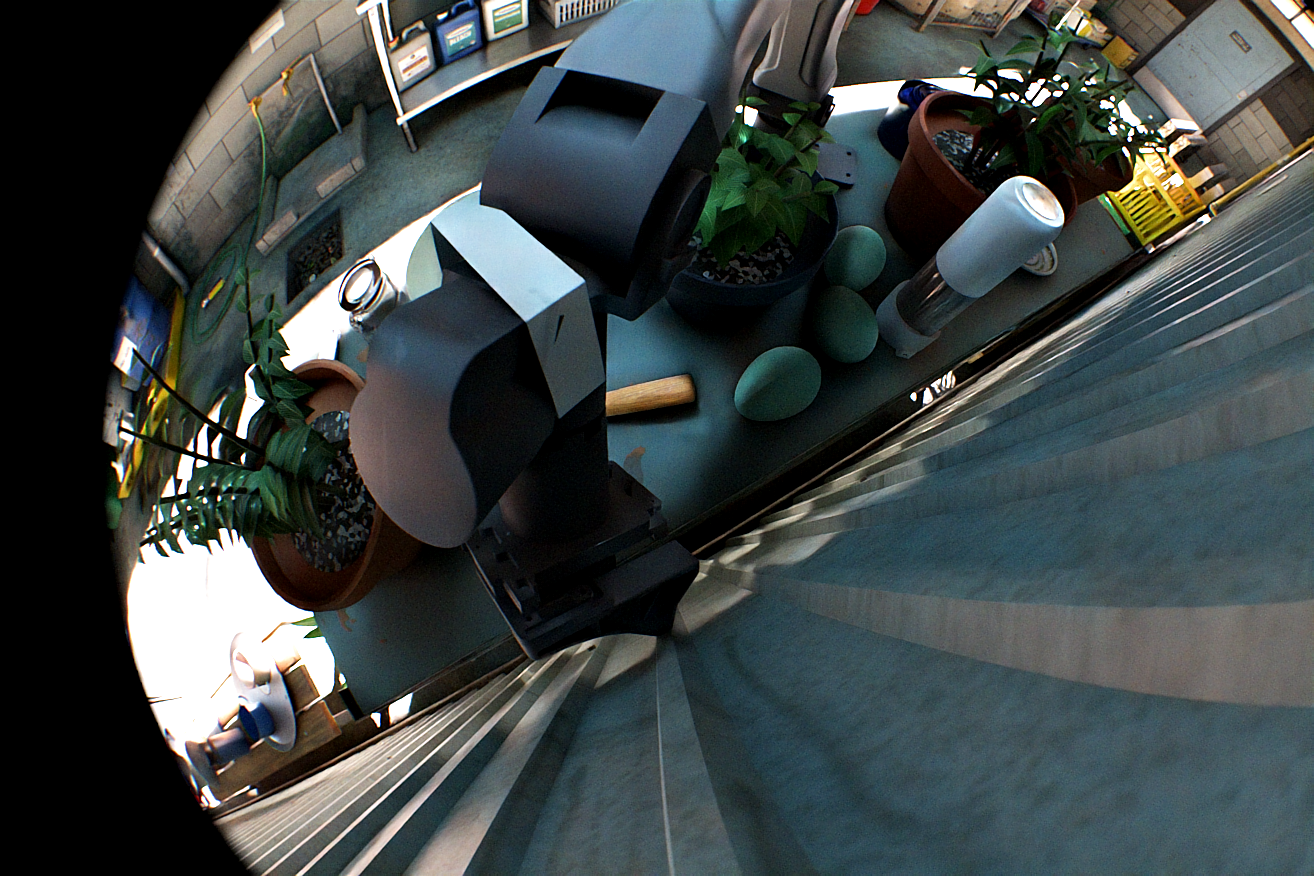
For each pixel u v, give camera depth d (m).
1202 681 0.052
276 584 0.201
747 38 0.139
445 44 0.975
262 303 0.961
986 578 0.130
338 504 0.260
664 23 0.119
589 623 0.214
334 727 0.552
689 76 0.127
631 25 0.119
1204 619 0.055
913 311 0.459
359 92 1.007
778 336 0.490
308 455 0.195
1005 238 0.322
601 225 0.144
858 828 0.076
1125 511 0.132
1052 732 0.072
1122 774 0.051
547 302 0.133
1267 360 0.130
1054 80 0.279
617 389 0.443
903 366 0.517
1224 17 1.353
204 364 0.813
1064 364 0.473
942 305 0.427
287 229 0.993
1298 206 0.266
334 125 1.041
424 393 0.105
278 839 0.112
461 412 0.113
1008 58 2.176
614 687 0.318
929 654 0.134
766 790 0.106
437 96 1.056
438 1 0.876
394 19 0.786
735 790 0.100
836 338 0.451
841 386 0.496
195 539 0.090
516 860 0.102
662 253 0.158
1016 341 1.624
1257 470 0.088
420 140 1.231
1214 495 0.098
